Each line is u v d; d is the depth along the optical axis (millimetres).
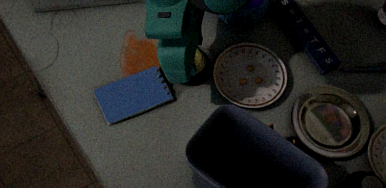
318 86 1090
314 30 1138
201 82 1091
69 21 1130
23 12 1132
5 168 1759
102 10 1148
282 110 1076
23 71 1915
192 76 1071
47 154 1789
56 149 1799
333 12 1189
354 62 1137
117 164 1004
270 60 1110
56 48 1100
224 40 1138
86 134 1025
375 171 1016
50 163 1777
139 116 1049
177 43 932
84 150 1011
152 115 1051
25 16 1128
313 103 1084
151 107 1050
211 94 1080
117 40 1119
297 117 1058
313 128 1063
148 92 1059
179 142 1031
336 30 1169
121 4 1158
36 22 1124
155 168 1005
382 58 1147
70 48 1103
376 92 1110
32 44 1100
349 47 1153
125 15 1147
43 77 1070
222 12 805
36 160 1778
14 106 1855
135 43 1118
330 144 1050
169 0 889
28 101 1866
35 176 1754
